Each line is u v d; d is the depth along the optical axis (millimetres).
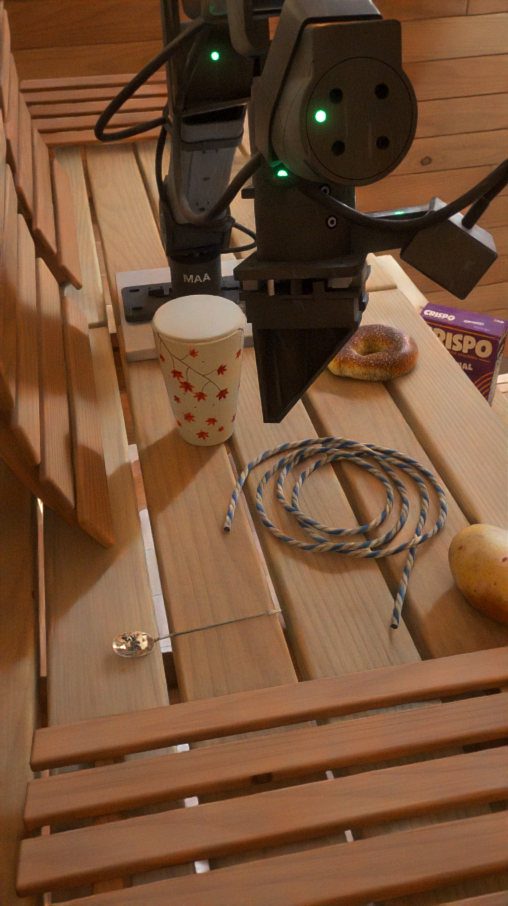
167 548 706
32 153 1194
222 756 505
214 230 888
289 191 457
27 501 758
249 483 772
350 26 363
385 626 635
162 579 680
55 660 617
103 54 1736
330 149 381
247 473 776
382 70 374
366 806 463
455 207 437
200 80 651
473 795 466
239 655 617
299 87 379
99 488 720
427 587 665
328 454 837
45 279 896
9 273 681
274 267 461
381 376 889
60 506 645
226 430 810
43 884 434
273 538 713
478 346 1481
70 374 829
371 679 561
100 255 2017
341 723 524
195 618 645
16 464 670
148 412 862
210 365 737
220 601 658
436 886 422
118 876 441
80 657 619
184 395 765
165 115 730
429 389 885
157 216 1305
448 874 421
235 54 647
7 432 648
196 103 670
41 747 524
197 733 527
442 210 437
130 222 1248
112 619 646
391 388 903
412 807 461
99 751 519
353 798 468
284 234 468
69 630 639
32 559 705
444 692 550
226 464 793
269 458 799
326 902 412
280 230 468
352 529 711
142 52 1750
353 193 475
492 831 442
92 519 669
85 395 822
